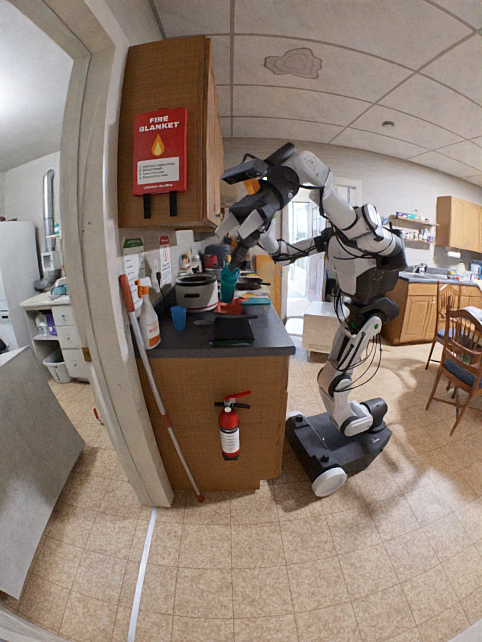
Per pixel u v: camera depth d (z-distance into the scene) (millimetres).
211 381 970
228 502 1138
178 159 671
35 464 876
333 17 633
